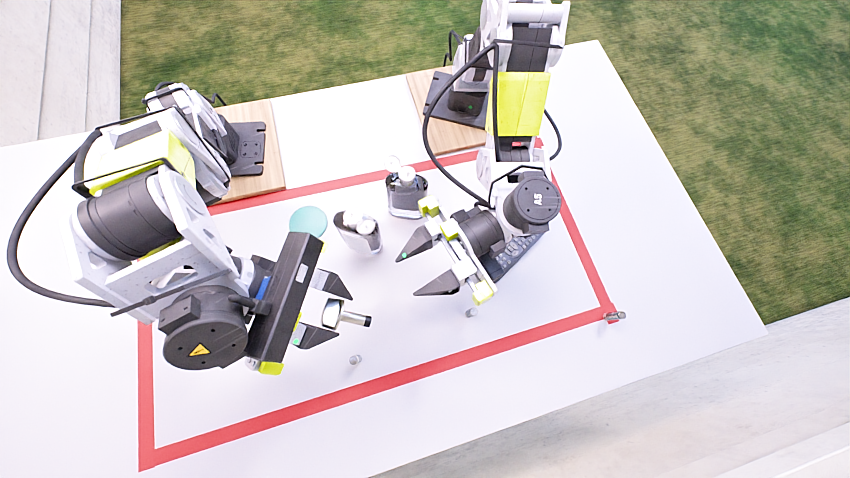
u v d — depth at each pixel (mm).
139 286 246
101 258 245
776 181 1662
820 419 641
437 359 575
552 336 600
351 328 583
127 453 505
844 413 639
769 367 971
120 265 260
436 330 591
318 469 513
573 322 610
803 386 797
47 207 621
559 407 562
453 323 597
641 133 761
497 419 551
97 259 244
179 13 1780
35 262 587
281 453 517
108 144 329
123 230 239
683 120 1752
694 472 593
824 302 1467
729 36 1982
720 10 2052
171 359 243
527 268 639
